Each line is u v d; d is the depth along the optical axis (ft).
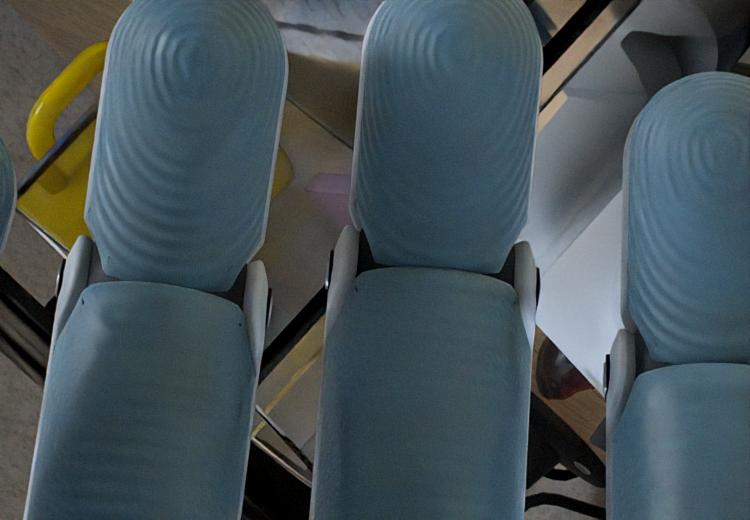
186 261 0.504
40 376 3.198
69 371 0.501
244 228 0.511
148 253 0.504
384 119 0.533
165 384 0.494
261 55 0.506
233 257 0.510
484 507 0.513
